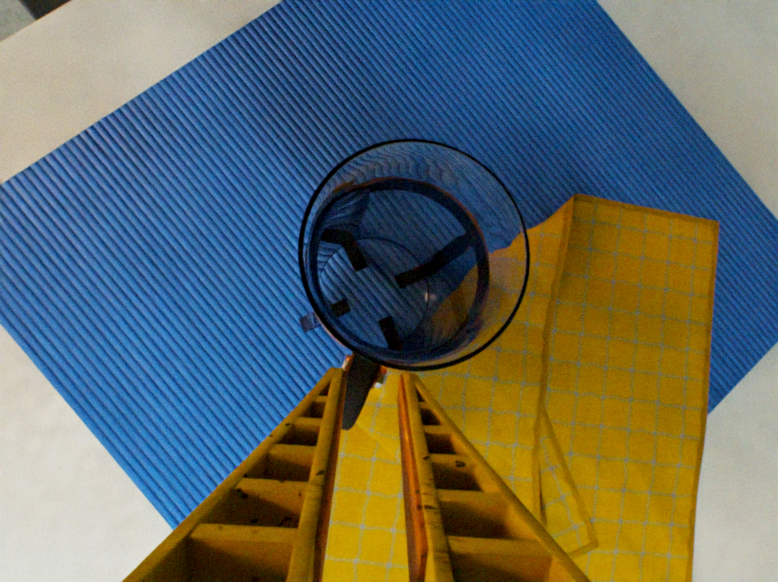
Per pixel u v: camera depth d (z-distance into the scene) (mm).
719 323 310
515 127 305
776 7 350
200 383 261
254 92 283
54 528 248
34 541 246
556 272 289
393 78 297
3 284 253
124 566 250
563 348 292
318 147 285
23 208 258
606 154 312
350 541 261
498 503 86
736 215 321
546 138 307
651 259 307
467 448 103
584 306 297
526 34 313
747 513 303
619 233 306
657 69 330
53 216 260
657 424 295
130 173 268
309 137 285
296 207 279
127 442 253
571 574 71
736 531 301
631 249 306
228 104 280
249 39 287
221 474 258
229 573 74
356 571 260
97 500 252
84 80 275
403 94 297
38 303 254
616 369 295
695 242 313
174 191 271
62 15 277
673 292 307
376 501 265
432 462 97
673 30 335
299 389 268
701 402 301
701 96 333
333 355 273
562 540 277
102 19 280
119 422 253
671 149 319
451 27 306
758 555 301
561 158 307
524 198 300
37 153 267
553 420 286
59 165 263
